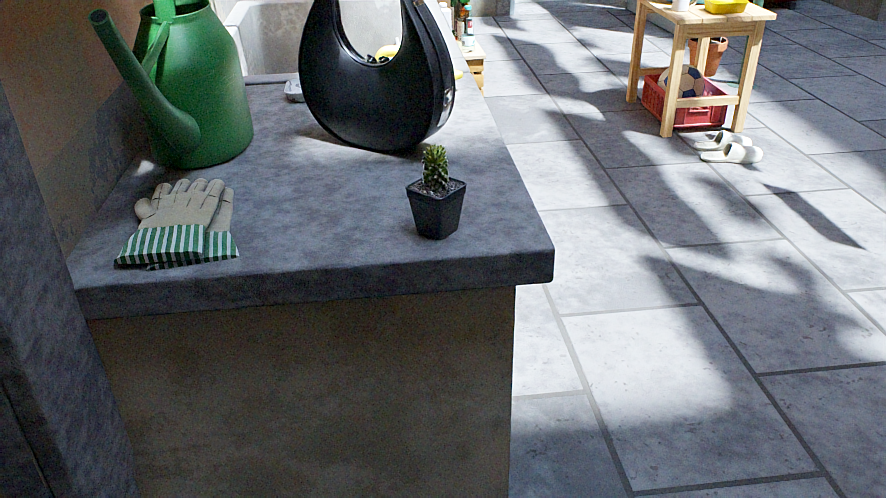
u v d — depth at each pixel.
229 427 0.907
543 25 4.889
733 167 2.839
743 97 3.060
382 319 0.845
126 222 0.873
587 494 1.480
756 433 1.614
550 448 1.591
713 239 2.361
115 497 0.823
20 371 0.646
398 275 0.791
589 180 2.768
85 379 0.767
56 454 0.702
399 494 1.007
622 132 3.184
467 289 0.814
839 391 1.725
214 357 0.847
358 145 1.057
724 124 3.236
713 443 1.592
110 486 0.811
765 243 2.327
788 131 3.146
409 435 0.949
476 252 0.792
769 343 1.889
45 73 0.794
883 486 1.479
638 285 2.139
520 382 1.782
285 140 1.089
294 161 1.020
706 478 1.508
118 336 0.817
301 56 1.031
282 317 0.828
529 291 2.126
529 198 0.903
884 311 1.996
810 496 1.462
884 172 2.765
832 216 2.473
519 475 1.527
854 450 1.564
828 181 2.712
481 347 0.884
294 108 1.213
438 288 0.806
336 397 0.900
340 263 0.780
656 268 2.216
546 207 2.583
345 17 1.996
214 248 0.801
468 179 0.954
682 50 2.921
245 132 1.054
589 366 1.826
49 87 0.801
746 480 1.503
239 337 0.836
